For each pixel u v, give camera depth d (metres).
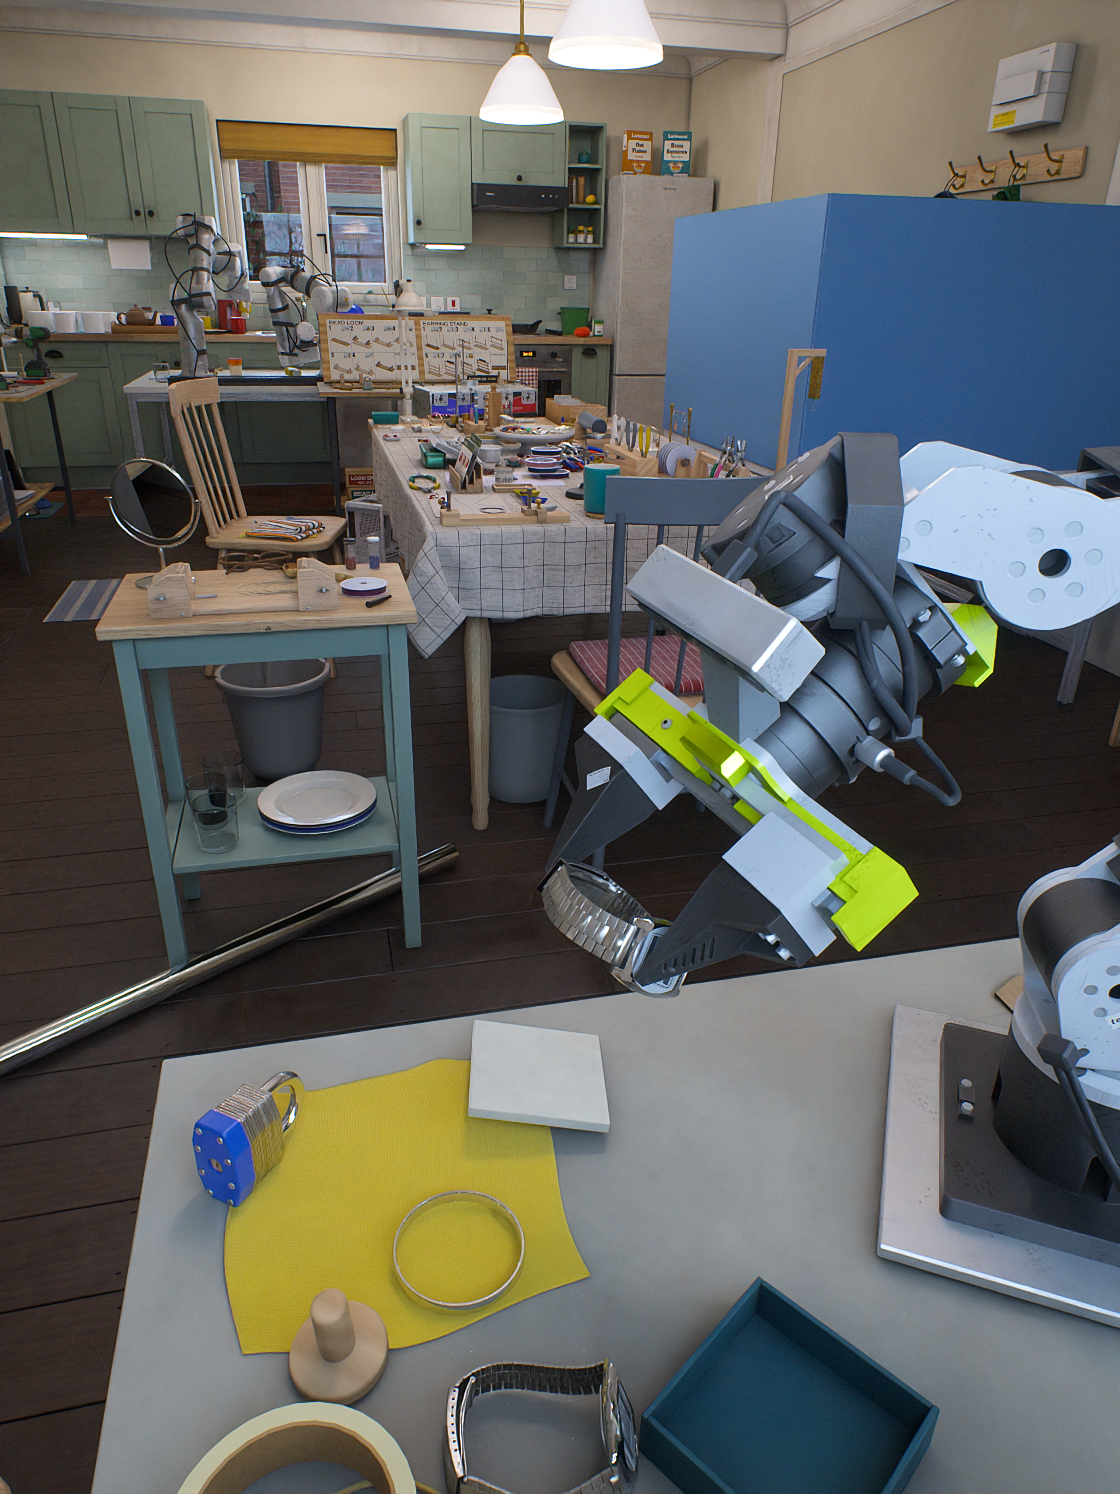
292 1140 0.564
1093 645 3.564
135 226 5.926
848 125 4.814
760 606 0.364
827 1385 0.440
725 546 0.420
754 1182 0.544
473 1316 0.469
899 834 2.442
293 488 6.422
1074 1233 0.487
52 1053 1.701
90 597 4.127
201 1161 0.519
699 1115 0.587
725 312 2.950
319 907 2.029
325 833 1.918
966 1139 0.539
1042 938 0.494
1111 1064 0.483
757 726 0.416
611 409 6.784
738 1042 0.645
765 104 5.600
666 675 2.042
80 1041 1.729
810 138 5.168
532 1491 0.402
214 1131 0.504
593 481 2.131
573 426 3.182
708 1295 0.482
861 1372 0.433
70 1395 1.181
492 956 1.969
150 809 1.740
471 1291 0.481
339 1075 0.612
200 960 1.863
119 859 2.275
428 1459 0.413
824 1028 0.658
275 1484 0.403
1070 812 2.563
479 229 6.651
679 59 6.468
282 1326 0.463
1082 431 2.780
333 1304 0.429
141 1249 0.500
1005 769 2.788
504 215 6.651
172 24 5.797
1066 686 3.172
